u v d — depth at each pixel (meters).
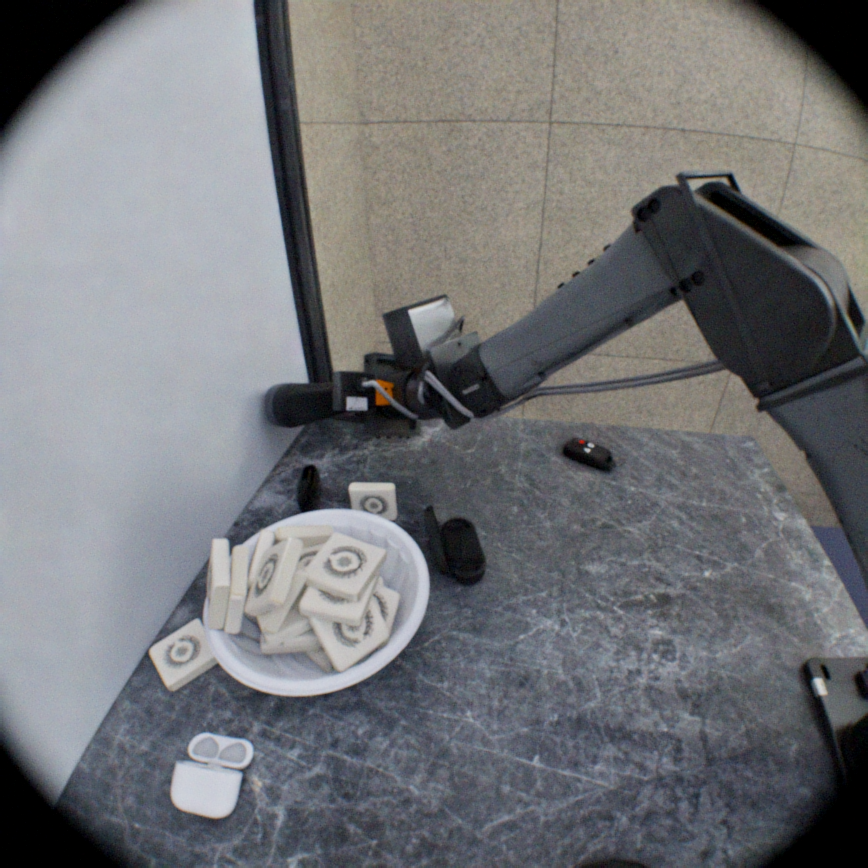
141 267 0.353
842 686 0.337
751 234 0.211
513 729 0.340
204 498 0.467
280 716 0.348
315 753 0.325
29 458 0.271
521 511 0.539
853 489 0.230
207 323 0.448
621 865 0.246
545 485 0.577
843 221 1.045
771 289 0.211
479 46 0.989
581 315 0.314
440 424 0.694
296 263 0.599
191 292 0.419
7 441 0.254
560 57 0.976
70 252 0.285
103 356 0.326
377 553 0.358
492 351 0.384
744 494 0.557
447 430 0.681
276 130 0.508
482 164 1.137
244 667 0.309
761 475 0.587
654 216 0.238
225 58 0.410
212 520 0.483
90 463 0.322
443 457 0.626
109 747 0.316
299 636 0.355
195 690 0.362
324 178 0.960
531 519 0.528
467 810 0.294
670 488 0.569
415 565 0.387
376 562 0.351
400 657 0.391
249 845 0.271
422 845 0.276
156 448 0.392
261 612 0.320
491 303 1.335
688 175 0.222
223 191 0.446
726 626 0.407
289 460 0.623
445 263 1.292
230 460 0.509
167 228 0.376
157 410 0.390
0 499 0.251
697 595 0.437
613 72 0.975
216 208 0.439
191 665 0.368
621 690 0.363
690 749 0.320
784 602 0.424
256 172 0.499
